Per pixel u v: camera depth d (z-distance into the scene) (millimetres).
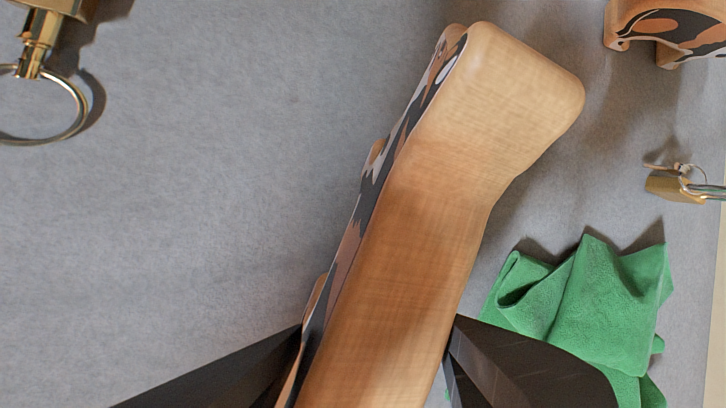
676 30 225
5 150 107
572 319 204
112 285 119
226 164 137
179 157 129
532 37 226
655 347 241
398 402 93
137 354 122
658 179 279
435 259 97
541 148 92
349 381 86
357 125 164
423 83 101
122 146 121
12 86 108
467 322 108
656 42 304
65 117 114
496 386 75
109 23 120
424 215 96
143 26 125
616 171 269
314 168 154
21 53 106
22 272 108
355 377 86
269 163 145
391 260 91
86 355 115
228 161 137
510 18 216
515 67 74
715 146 358
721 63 370
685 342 316
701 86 345
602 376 71
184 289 129
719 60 368
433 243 97
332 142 158
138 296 122
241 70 140
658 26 221
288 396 96
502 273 202
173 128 129
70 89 112
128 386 120
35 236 110
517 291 204
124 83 122
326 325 87
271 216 145
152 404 59
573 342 201
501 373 74
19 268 108
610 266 236
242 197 139
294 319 148
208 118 134
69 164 114
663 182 273
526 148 91
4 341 106
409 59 179
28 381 108
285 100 149
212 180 134
